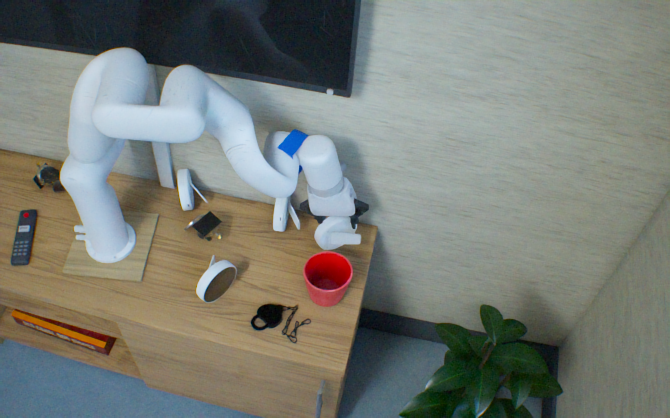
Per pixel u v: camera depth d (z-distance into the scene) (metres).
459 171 1.426
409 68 1.235
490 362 1.422
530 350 1.359
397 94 1.293
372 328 2.030
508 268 1.663
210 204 1.644
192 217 1.615
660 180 1.309
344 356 1.407
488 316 1.335
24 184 1.646
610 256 1.539
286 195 1.280
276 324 1.434
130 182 1.673
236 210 1.638
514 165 1.375
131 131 1.070
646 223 1.420
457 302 1.837
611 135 1.248
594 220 1.452
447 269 1.722
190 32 1.187
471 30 1.137
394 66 1.239
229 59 1.222
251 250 1.565
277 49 1.180
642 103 1.169
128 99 1.057
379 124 1.367
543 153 1.329
